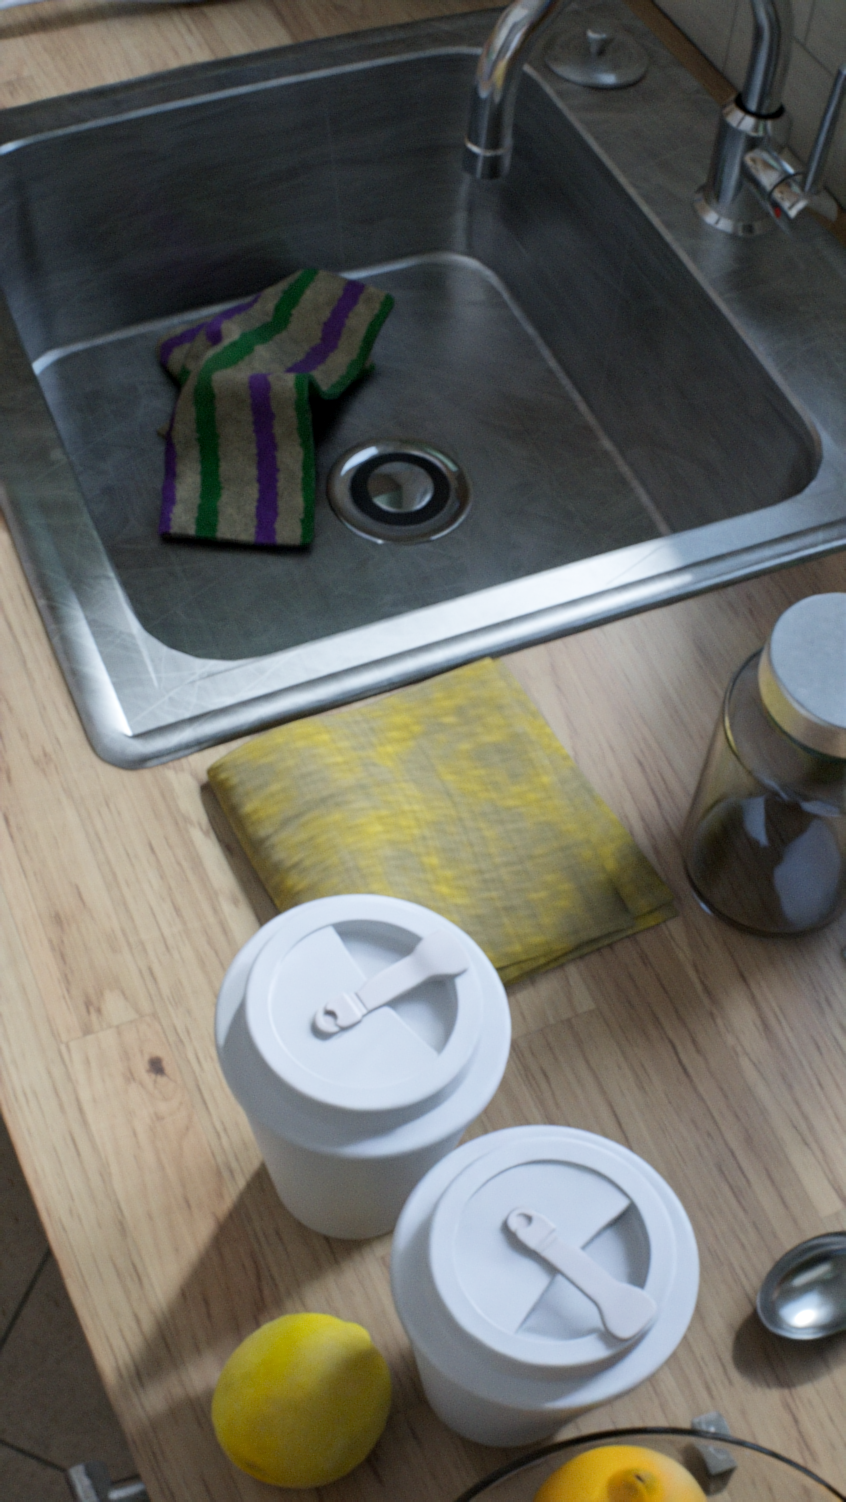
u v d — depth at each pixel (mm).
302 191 1177
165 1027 741
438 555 1110
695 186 1062
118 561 1093
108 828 792
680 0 1151
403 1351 671
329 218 1204
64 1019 740
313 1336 619
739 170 998
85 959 756
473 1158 579
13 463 902
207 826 796
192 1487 634
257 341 1139
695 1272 561
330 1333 623
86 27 1131
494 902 774
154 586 1084
